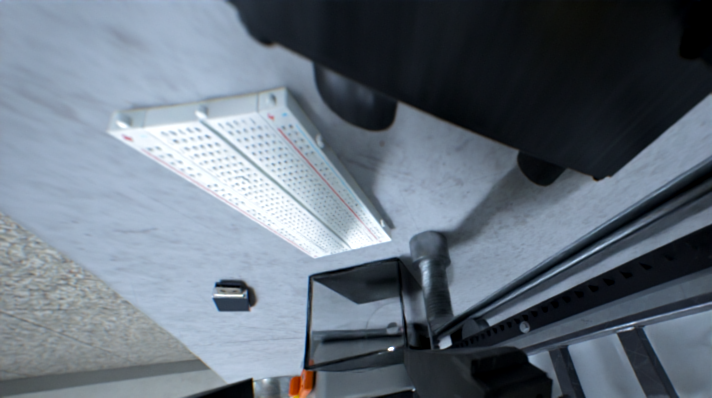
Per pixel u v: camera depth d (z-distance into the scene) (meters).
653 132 0.089
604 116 0.079
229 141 0.097
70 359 1.622
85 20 0.078
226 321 0.256
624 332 0.212
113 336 1.450
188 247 0.154
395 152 0.118
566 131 0.081
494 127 0.074
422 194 0.145
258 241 0.158
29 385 1.745
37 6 0.076
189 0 0.075
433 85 0.062
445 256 0.177
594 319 0.216
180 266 0.169
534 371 0.097
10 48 0.082
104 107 0.093
